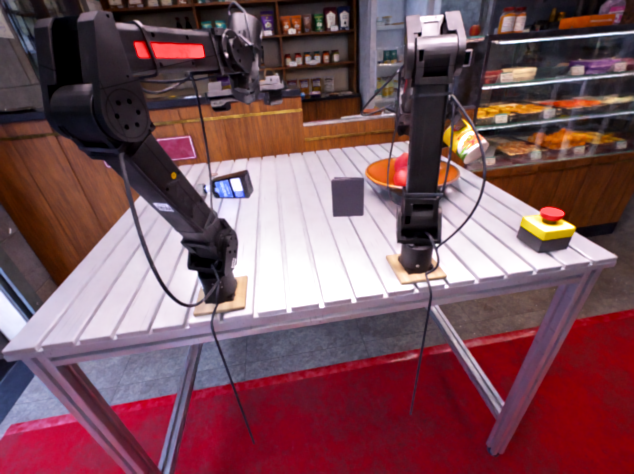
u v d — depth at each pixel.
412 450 1.122
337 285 0.597
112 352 0.561
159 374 1.472
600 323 1.549
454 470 1.061
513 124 1.715
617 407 1.202
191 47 0.413
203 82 3.333
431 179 0.532
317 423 1.226
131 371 1.497
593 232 2.190
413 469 1.072
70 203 1.501
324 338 1.590
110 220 1.578
